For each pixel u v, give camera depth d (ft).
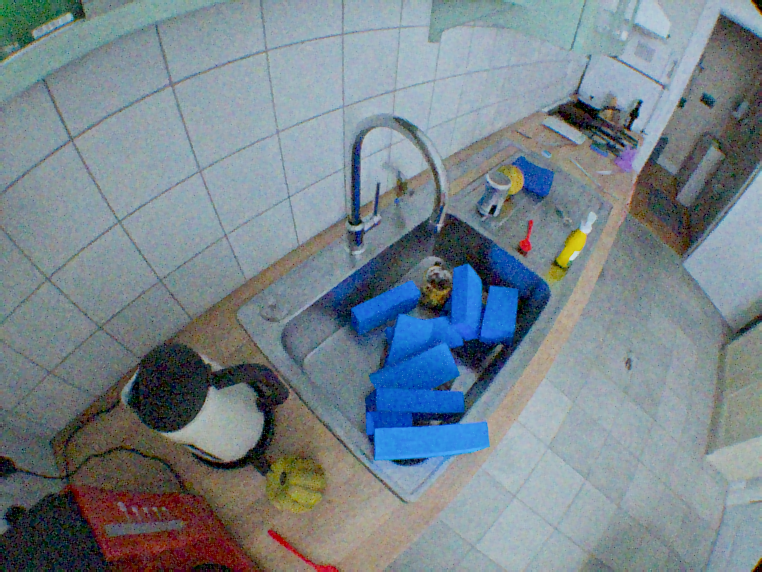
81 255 1.098
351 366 2.462
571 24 1.369
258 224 1.958
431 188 2.881
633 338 5.299
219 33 0.978
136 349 1.704
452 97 2.559
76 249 1.060
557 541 3.242
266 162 1.690
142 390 1.016
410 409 1.740
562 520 3.437
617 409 4.446
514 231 2.629
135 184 1.156
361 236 2.252
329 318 2.426
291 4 1.088
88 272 1.174
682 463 3.627
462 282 2.491
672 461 3.697
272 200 1.919
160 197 1.308
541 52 3.168
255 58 1.193
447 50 2.061
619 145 4.514
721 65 5.564
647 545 2.863
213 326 1.988
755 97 4.478
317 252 2.372
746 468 2.676
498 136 3.666
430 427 1.442
